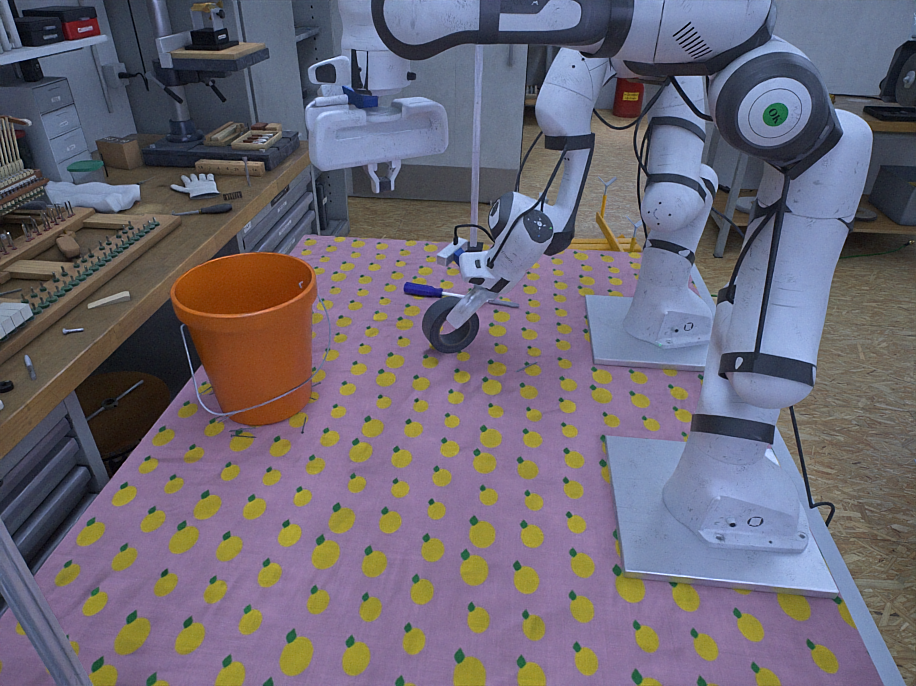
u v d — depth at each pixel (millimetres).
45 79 1844
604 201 2745
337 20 3814
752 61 639
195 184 1880
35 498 1107
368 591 917
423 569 950
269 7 2492
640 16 658
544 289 1723
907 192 3413
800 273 750
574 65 1163
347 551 977
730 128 655
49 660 640
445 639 854
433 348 1469
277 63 2610
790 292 759
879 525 1947
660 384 1354
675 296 1413
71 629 864
